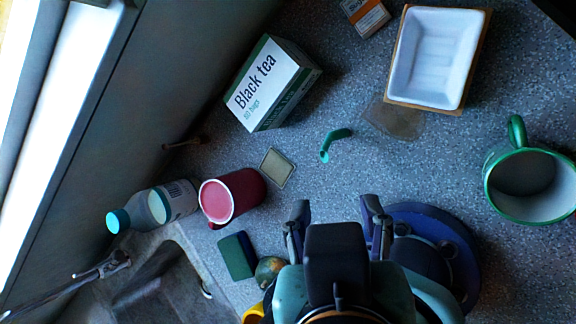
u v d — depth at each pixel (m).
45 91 0.431
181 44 0.447
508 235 0.405
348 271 0.104
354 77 0.471
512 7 0.365
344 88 0.482
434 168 0.436
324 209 0.534
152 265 0.901
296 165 0.548
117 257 0.790
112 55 0.359
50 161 0.458
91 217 0.709
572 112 0.354
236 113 0.488
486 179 0.324
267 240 0.608
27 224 0.538
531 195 0.380
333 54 0.482
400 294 0.112
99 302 0.990
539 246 0.390
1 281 0.657
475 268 0.388
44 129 0.451
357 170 0.493
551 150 0.295
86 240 0.797
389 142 0.461
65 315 1.148
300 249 0.166
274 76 0.443
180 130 0.648
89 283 1.011
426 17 0.377
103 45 0.349
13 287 0.744
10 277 0.644
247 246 0.620
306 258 0.106
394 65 0.393
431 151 0.435
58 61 0.402
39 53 0.397
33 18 0.363
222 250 0.633
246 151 0.598
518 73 0.373
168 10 0.385
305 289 0.120
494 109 0.390
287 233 0.189
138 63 0.424
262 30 0.553
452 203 0.432
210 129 0.636
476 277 0.390
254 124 0.474
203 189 0.537
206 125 0.639
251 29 0.525
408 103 0.405
